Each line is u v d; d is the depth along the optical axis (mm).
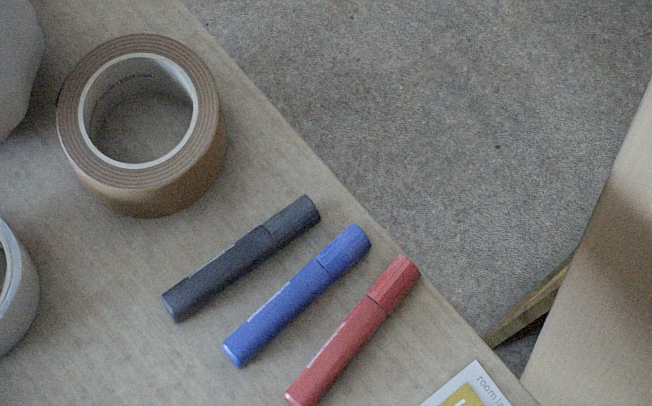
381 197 1721
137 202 874
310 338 871
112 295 884
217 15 1820
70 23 957
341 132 1755
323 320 875
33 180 914
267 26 1813
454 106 1764
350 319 854
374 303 857
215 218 902
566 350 1268
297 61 1793
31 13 867
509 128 1751
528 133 1748
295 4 1824
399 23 1810
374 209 1715
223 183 911
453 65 1786
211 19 1818
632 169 898
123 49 892
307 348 868
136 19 957
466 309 1666
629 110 1756
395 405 854
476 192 1721
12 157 921
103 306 882
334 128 1757
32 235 900
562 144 1741
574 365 1278
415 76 1781
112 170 862
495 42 1796
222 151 905
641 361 1118
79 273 890
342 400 856
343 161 1740
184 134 924
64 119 875
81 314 880
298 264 889
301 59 1794
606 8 1810
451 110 1762
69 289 886
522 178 1726
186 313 866
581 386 1303
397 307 877
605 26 1801
